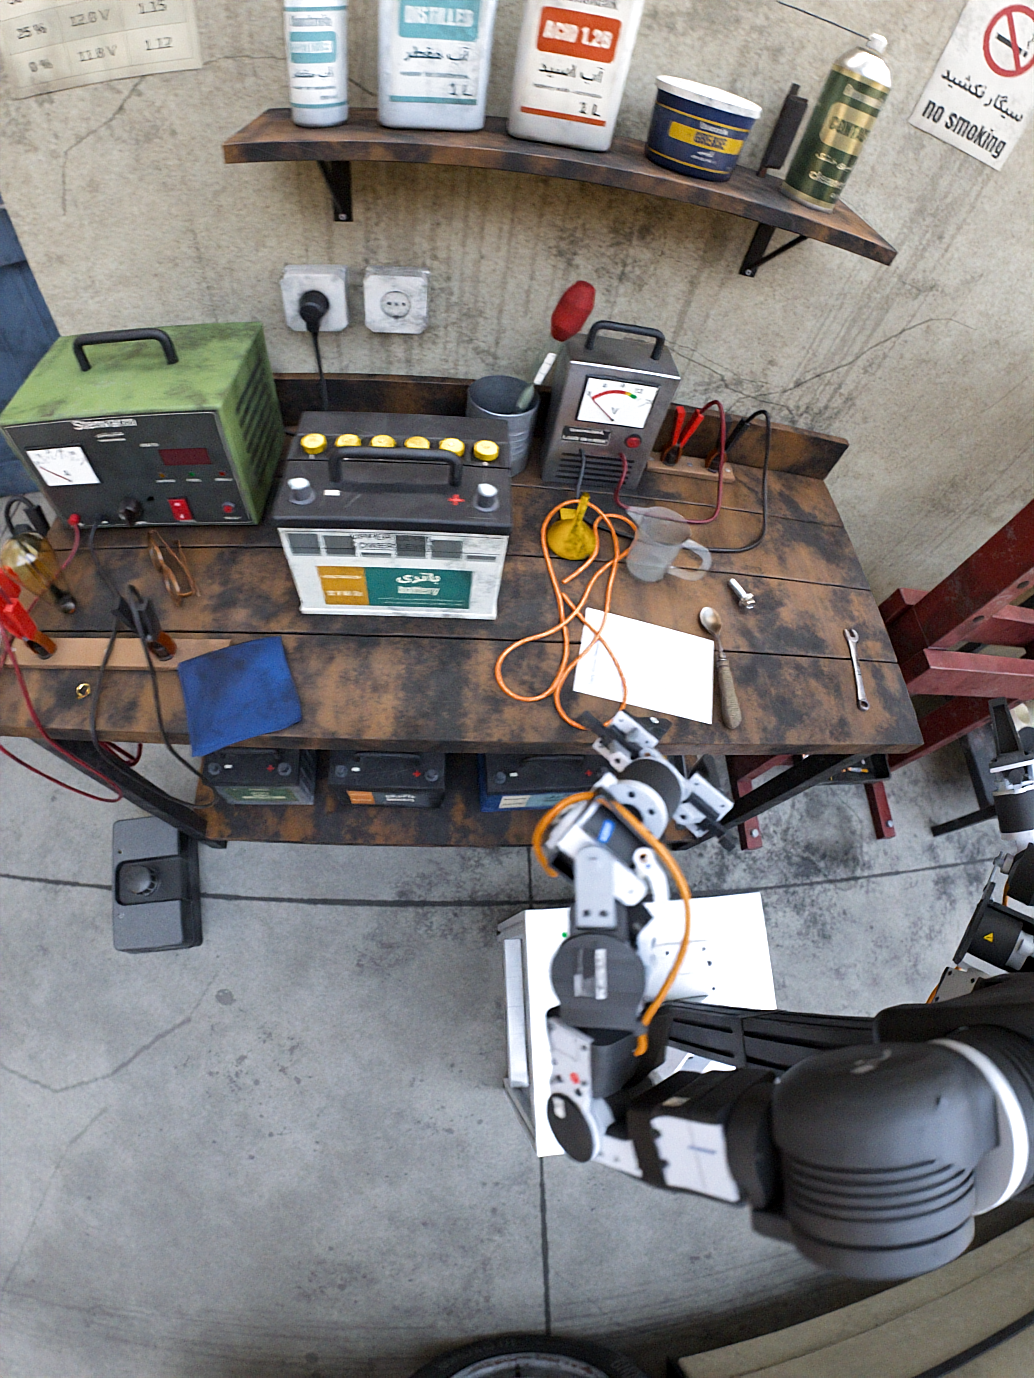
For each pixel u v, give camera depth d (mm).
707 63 411
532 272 653
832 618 796
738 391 825
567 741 649
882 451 919
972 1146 182
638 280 663
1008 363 711
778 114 452
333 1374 816
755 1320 955
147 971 1163
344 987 1228
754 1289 994
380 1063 1164
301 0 289
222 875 1294
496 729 644
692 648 731
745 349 754
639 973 340
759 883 1472
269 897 1290
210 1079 1084
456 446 578
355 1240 975
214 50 369
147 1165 968
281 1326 853
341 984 1229
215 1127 1038
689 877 1456
